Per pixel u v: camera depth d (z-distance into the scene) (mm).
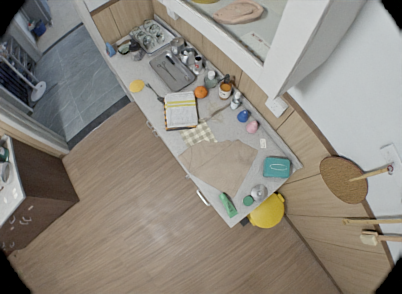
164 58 1194
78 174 1836
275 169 940
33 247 1557
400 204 419
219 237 1682
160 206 1762
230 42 404
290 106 769
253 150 1026
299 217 1396
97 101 2069
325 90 551
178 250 1647
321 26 213
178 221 1724
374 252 651
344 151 620
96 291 1474
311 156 837
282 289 1501
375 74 343
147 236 1681
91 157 1888
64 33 2489
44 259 1528
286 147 970
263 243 1656
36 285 1387
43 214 1346
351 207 724
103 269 1562
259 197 950
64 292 1421
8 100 1566
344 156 633
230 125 1067
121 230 1690
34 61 2265
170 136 1051
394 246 486
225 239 1676
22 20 1961
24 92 2016
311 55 310
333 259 1197
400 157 369
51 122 2010
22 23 1942
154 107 1099
